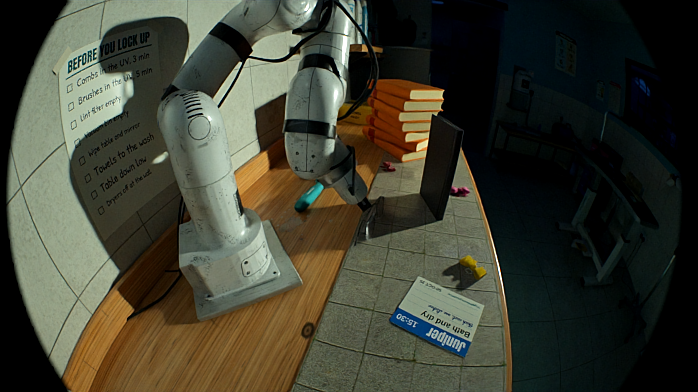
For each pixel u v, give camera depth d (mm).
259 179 648
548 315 1041
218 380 220
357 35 850
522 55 2151
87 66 142
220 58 310
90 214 209
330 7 269
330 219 505
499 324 282
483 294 333
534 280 1300
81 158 182
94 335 165
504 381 203
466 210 525
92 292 198
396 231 471
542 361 793
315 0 258
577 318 930
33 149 74
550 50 1923
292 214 518
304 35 314
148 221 334
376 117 813
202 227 289
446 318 305
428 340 279
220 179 273
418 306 327
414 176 658
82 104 160
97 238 224
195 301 308
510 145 2844
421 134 712
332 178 408
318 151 342
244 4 257
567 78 2006
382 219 502
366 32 950
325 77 305
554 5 1470
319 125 321
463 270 380
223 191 282
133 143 280
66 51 80
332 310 327
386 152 795
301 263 404
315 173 362
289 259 395
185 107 211
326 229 479
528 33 1944
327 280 375
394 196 575
